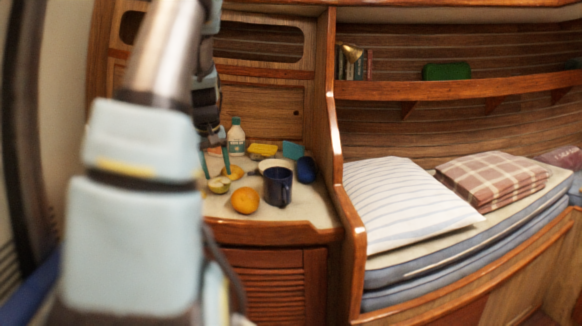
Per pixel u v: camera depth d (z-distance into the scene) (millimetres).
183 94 169
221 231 325
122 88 131
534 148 859
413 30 1130
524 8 714
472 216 426
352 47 873
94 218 62
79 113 189
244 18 939
